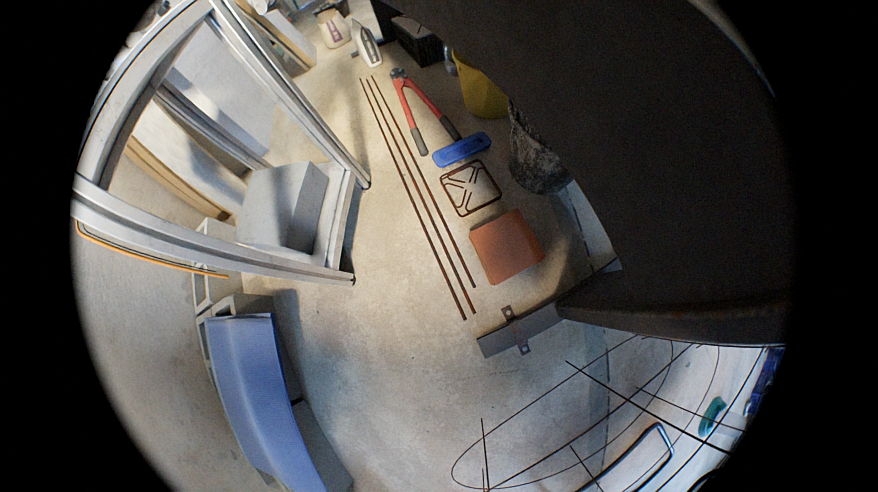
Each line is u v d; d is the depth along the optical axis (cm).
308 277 41.9
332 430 51.2
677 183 11.3
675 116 8.6
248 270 26.3
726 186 5.8
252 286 69.2
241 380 37.7
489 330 55.2
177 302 43.2
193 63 30.1
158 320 30.3
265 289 67.9
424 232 64.2
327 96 91.3
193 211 64.7
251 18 50.1
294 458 31.1
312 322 62.2
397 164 71.4
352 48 104.9
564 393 46.6
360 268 64.6
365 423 51.4
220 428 32.4
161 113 23.7
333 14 98.1
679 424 27.0
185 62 25.3
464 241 62.4
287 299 65.5
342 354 58.4
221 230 67.1
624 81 11.8
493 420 47.7
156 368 20.0
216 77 47.2
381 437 49.5
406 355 56.2
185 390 28.2
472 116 73.9
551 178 49.8
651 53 7.2
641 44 7.5
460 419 49.1
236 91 63.4
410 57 90.7
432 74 83.8
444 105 77.1
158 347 25.4
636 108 12.3
